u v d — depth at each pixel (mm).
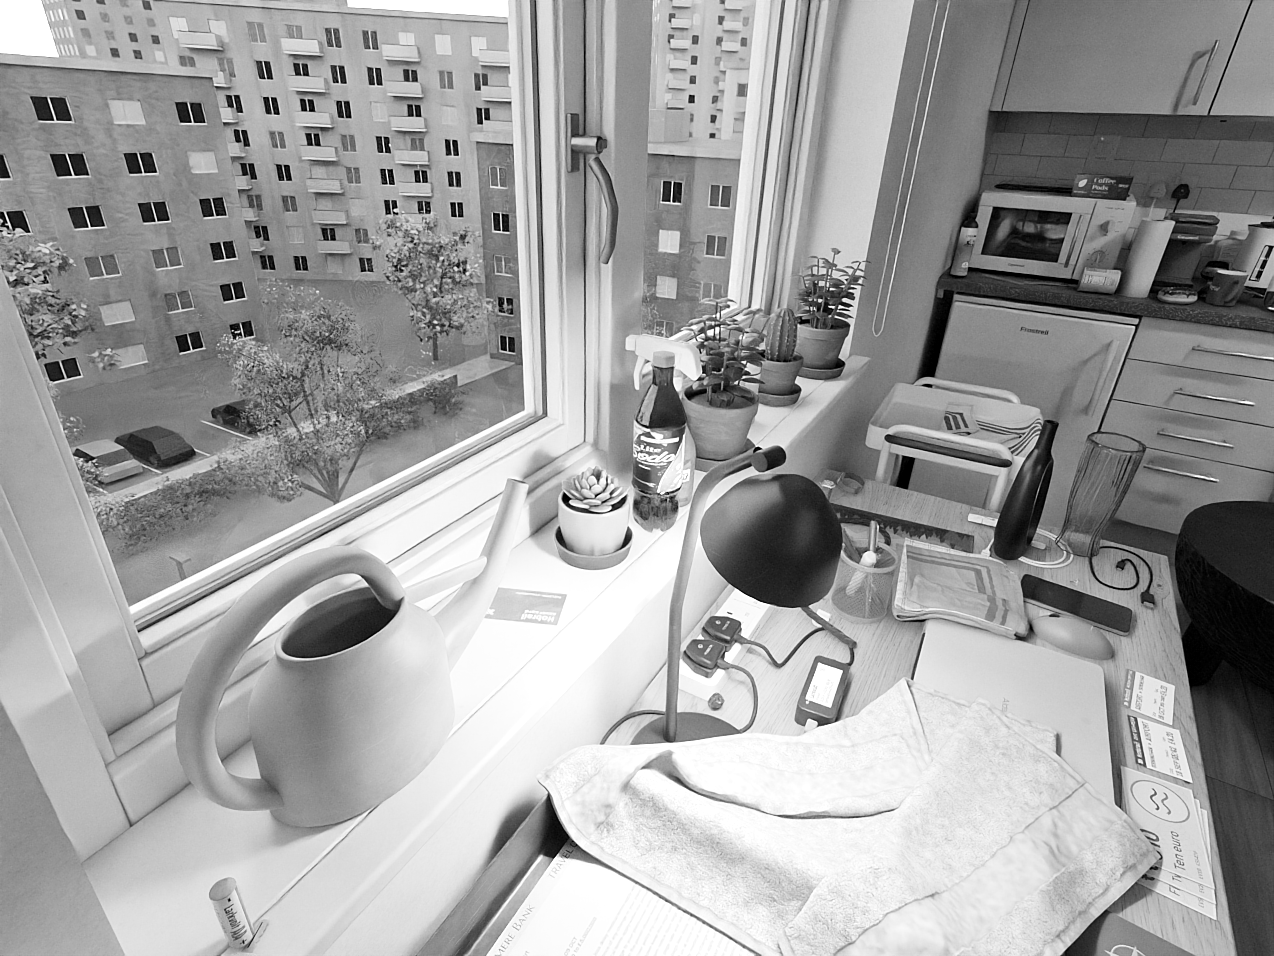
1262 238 2331
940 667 939
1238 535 1884
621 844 700
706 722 841
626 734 846
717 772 755
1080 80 2354
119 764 517
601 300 919
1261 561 1776
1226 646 1777
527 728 632
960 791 740
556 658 694
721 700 871
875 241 1526
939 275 2536
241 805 482
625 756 736
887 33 1325
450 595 775
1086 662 960
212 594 599
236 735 586
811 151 1427
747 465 596
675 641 750
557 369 924
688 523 675
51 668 450
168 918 468
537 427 930
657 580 816
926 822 709
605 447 1010
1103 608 1089
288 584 465
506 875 656
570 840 713
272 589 461
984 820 717
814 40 1334
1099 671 946
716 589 1176
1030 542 1213
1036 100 2429
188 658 567
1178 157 2555
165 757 536
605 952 622
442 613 620
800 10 1286
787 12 1287
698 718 846
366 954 588
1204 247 2614
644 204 922
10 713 438
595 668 836
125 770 514
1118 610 1086
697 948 627
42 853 342
